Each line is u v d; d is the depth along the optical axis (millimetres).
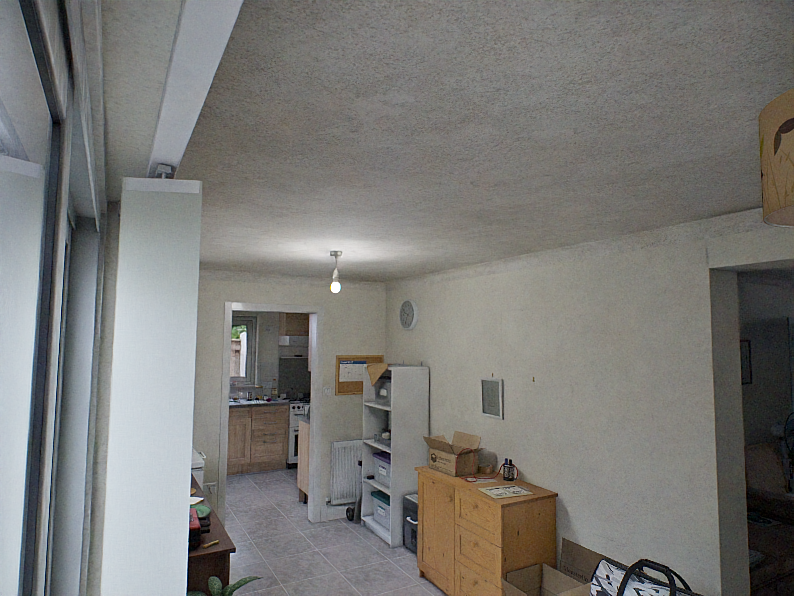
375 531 4496
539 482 3310
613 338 2873
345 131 1424
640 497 2683
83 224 1093
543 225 2552
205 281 4404
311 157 1631
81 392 1072
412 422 4367
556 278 3264
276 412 6600
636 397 2730
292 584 3552
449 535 3360
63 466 1048
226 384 4425
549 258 3304
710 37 967
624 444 2781
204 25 461
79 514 1057
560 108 1269
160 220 829
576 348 3098
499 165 1686
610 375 2879
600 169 1714
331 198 2104
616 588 2277
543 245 3085
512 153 1577
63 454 1050
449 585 3335
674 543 2513
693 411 2461
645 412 2681
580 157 1604
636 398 2730
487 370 3819
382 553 4083
